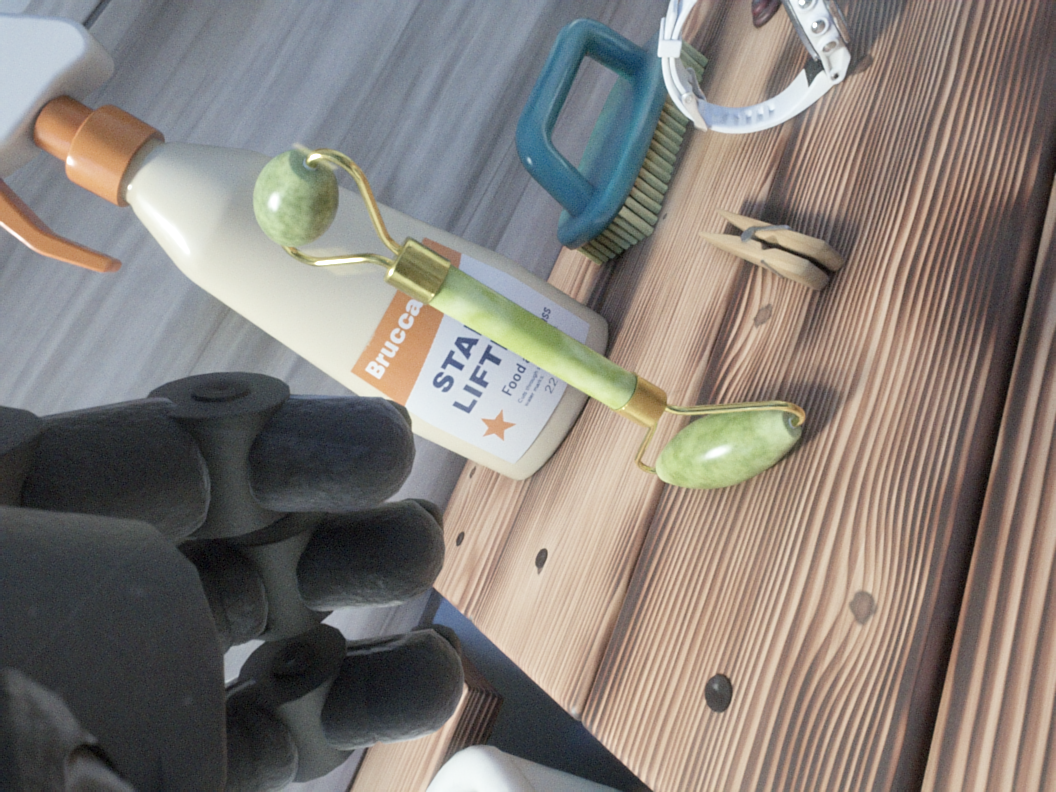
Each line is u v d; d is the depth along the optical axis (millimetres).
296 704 80
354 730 83
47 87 204
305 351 248
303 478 70
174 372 318
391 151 375
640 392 152
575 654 199
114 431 61
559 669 203
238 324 332
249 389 73
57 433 59
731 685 144
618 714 171
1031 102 149
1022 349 123
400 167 377
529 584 245
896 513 130
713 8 385
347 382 256
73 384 299
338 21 365
